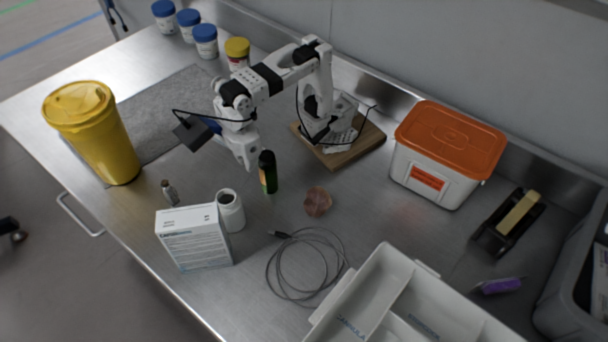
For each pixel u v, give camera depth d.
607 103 0.594
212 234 0.531
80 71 0.933
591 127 0.633
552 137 0.688
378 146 0.796
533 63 0.628
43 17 2.694
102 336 1.393
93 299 1.475
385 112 0.849
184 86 0.901
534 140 0.715
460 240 0.663
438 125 0.661
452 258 0.642
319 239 0.660
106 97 0.605
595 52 0.561
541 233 0.674
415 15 0.710
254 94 0.504
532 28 0.595
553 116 0.662
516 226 0.657
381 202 0.709
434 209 0.702
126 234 0.661
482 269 0.631
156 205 0.698
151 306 1.462
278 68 0.540
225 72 0.939
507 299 0.600
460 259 0.641
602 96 0.592
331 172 0.751
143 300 1.475
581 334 0.499
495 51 0.656
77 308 1.453
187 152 0.778
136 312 1.447
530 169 0.699
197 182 0.732
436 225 0.681
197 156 0.772
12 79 2.274
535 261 0.641
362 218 0.688
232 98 0.495
